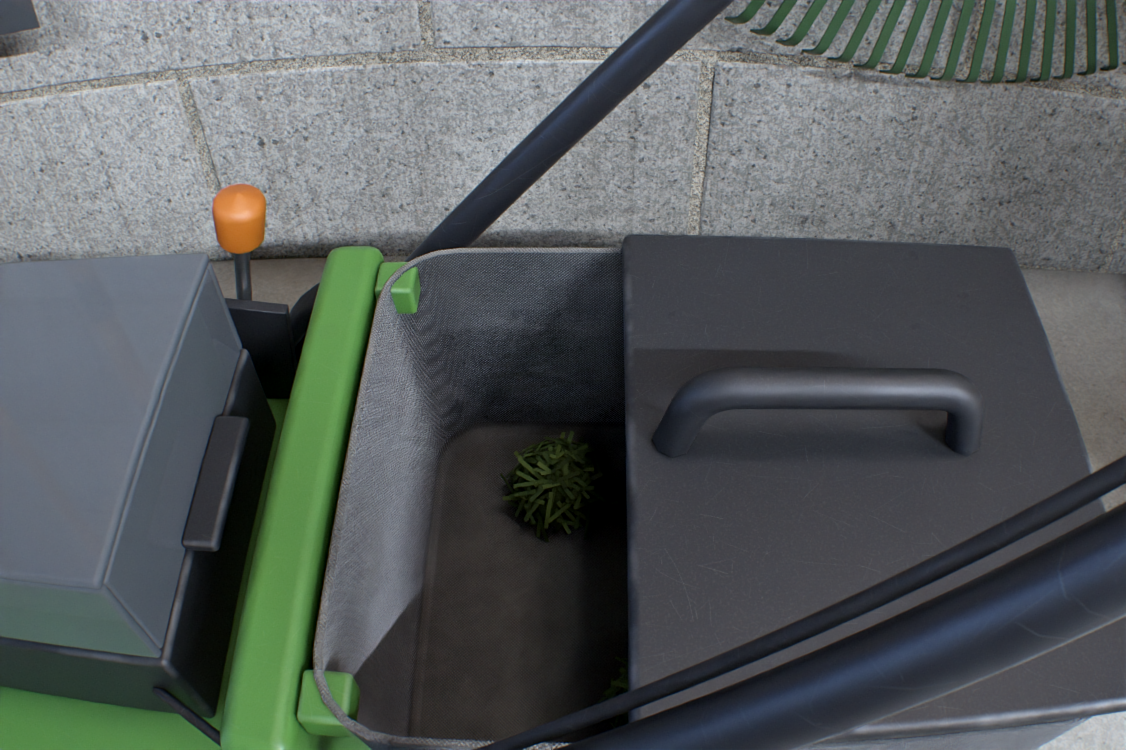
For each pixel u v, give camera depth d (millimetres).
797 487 415
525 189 531
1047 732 360
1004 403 443
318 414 461
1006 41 638
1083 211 844
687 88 767
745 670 362
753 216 874
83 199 857
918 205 853
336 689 372
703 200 862
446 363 584
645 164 831
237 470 473
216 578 483
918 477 417
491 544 577
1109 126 763
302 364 484
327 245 911
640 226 887
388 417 507
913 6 692
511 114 792
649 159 826
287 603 396
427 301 547
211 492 459
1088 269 908
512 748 290
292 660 381
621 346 580
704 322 478
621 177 843
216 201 495
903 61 664
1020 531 185
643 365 460
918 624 197
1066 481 413
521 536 581
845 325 476
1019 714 343
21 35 705
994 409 440
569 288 548
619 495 599
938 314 481
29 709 466
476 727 503
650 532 402
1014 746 377
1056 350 841
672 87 767
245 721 361
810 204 860
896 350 465
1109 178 809
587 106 484
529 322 567
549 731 278
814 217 871
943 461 422
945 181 829
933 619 194
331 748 415
